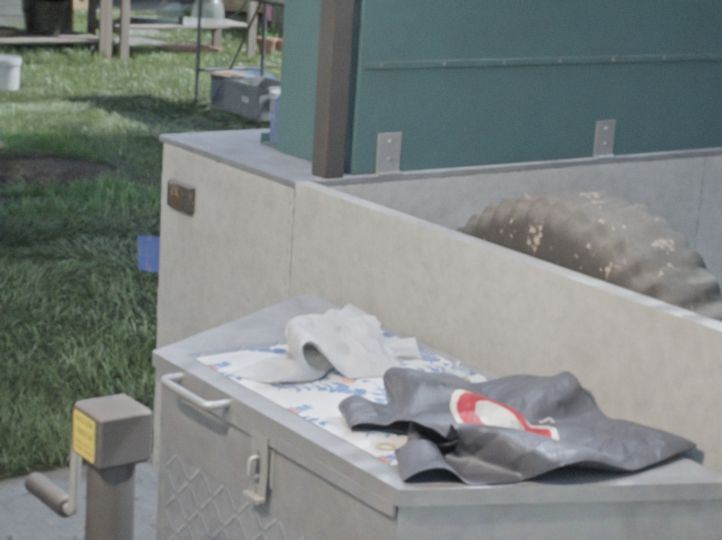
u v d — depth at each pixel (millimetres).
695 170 3215
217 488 2125
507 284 2227
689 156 3194
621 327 2057
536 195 2302
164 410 2223
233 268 2805
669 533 1889
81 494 3799
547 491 1826
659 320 2003
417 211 2798
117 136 8415
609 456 1911
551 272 2153
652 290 2094
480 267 2270
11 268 5642
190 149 2885
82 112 9151
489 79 2845
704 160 3224
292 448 1951
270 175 2683
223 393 2070
